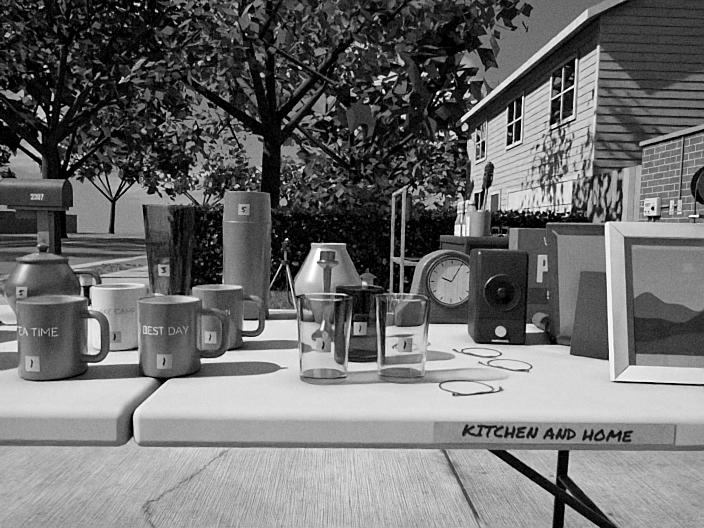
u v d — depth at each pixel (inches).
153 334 27.75
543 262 46.96
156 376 27.93
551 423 24.00
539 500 78.58
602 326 34.70
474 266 38.84
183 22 280.43
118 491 78.54
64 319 27.13
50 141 370.97
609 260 29.97
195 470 85.82
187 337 28.27
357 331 31.90
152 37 363.38
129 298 33.76
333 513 73.75
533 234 46.72
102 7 387.21
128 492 78.31
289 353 34.19
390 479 84.18
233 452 92.98
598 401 25.73
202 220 325.82
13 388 25.78
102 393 25.31
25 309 26.70
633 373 28.94
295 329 42.33
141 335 28.15
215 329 34.11
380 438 23.81
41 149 371.14
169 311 27.68
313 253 46.21
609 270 29.92
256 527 69.91
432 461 91.08
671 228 29.99
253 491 79.41
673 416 24.33
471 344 38.12
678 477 87.05
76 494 77.41
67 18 347.85
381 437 23.81
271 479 83.32
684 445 24.33
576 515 74.61
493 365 31.86
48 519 70.73
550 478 85.71
